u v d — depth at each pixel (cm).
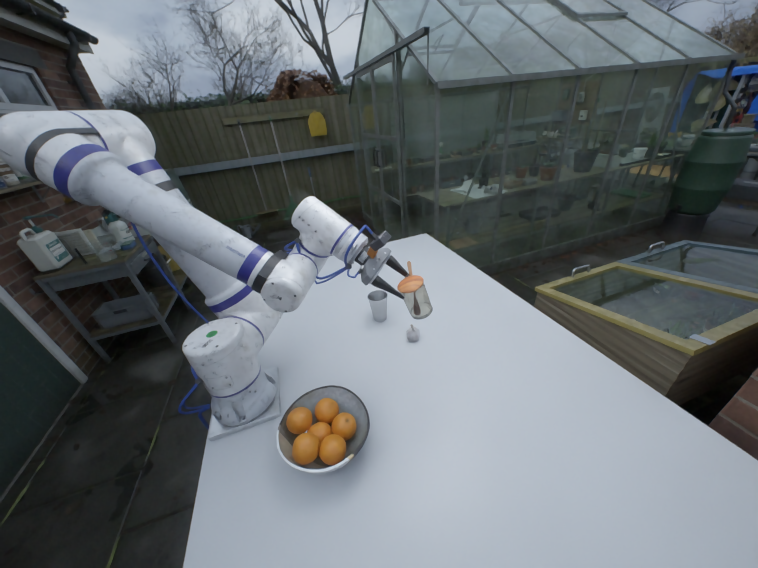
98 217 280.8
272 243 424.0
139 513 136.6
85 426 181.7
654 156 288.1
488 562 56.5
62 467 160.0
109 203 59.2
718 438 71.4
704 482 64.0
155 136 373.4
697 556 54.3
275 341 119.8
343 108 430.0
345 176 476.7
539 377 91.8
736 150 257.2
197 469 151.6
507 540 59.0
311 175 458.9
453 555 57.9
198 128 383.8
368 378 98.3
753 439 71.4
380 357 106.1
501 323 115.4
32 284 196.6
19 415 167.5
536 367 95.3
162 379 210.0
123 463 158.5
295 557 60.0
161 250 311.7
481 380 93.1
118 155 68.3
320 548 60.9
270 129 412.1
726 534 56.5
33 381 180.2
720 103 521.7
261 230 472.4
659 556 54.8
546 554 56.6
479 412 83.6
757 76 473.6
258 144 415.0
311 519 65.4
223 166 407.7
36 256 187.5
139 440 169.5
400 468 72.8
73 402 199.5
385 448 77.5
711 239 305.6
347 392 85.5
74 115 61.6
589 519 60.6
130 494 144.3
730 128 261.3
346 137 449.2
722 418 76.2
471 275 149.1
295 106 408.8
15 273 187.1
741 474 64.6
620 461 69.2
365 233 421.4
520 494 65.5
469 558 57.2
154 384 206.6
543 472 68.9
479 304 127.5
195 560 61.2
